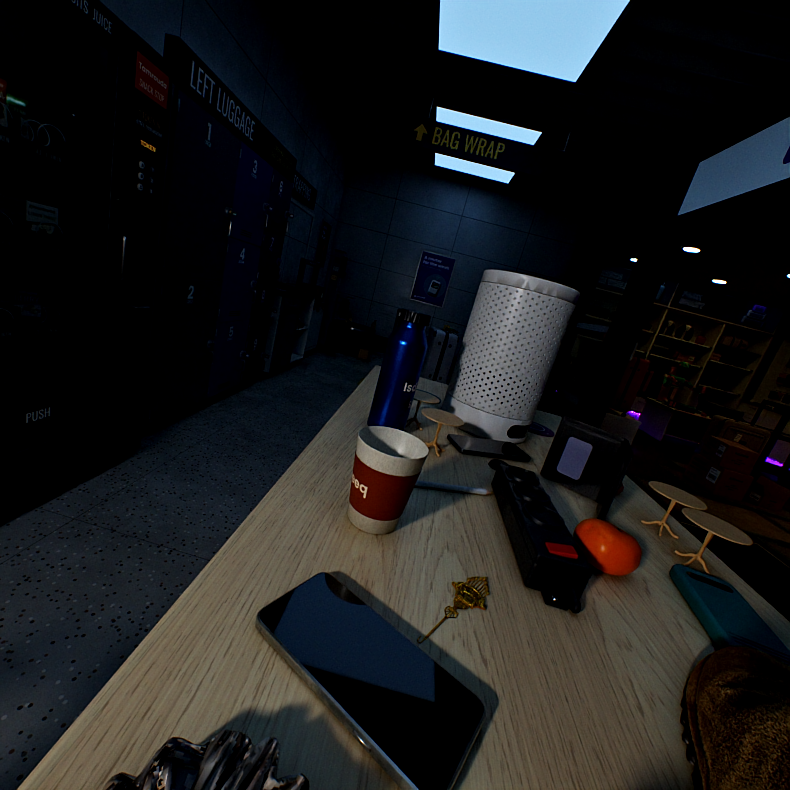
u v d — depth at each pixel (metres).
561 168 3.795
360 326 6.628
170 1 2.316
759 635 0.371
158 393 2.207
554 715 0.258
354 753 0.208
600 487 0.620
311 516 0.396
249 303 3.014
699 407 6.261
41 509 1.549
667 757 0.250
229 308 2.732
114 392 1.762
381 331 7.302
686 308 7.213
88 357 1.569
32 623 1.130
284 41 3.644
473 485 0.566
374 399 0.672
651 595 0.417
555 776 0.222
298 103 4.253
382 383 0.654
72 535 1.466
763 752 0.168
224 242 2.444
